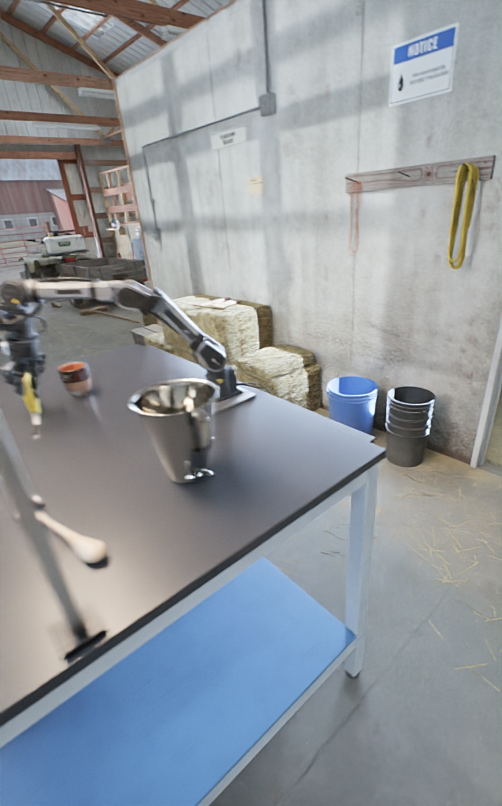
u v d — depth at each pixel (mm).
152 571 650
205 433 740
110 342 5014
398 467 2289
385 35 1821
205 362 1130
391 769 1086
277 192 2600
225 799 1055
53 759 963
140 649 1191
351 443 948
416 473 2226
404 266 2138
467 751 1109
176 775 918
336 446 941
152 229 3813
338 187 2263
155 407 861
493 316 1898
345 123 2103
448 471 2223
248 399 1200
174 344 3386
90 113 10076
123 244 10866
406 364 2337
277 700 1043
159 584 626
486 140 1679
